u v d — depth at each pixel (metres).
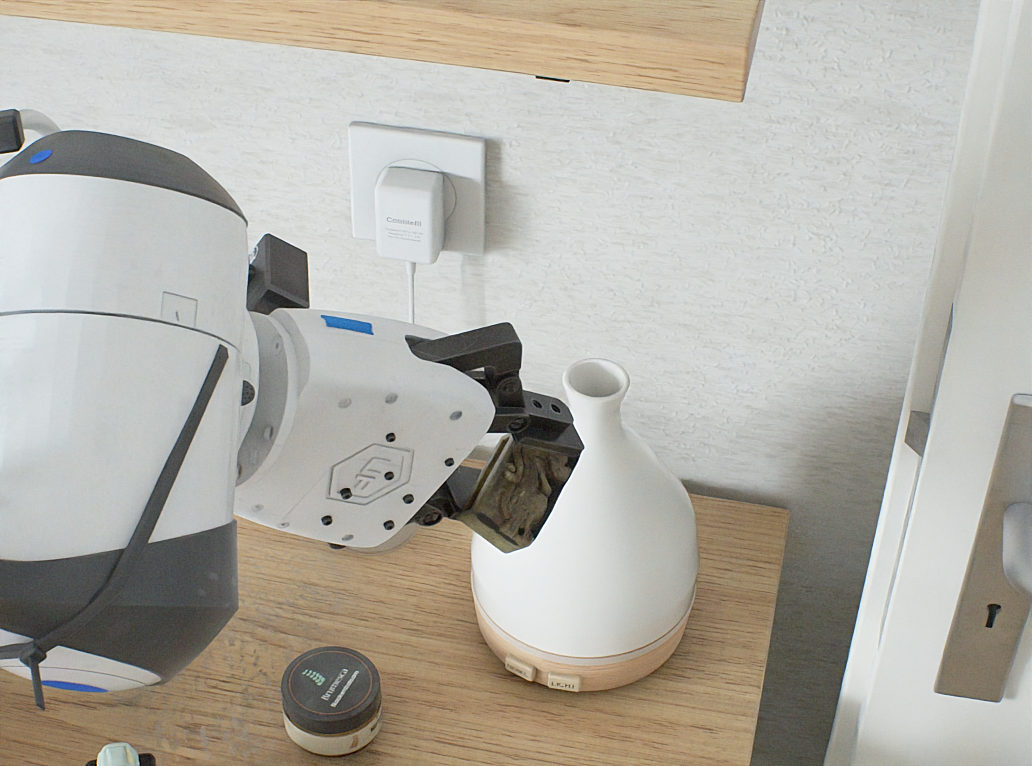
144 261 0.576
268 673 1.083
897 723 1.057
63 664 0.563
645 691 1.077
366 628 1.112
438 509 0.845
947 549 0.960
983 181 0.814
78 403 0.561
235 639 1.103
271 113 1.108
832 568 1.252
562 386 1.199
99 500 0.555
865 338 1.120
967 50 0.980
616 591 1.018
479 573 1.060
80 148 0.590
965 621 0.981
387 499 0.798
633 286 1.134
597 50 0.800
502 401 0.811
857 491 1.202
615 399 0.985
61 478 0.554
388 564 1.153
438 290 1.169
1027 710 1.027
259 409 0.742
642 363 1.172
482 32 0.806
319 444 0.753
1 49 1.120
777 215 1.077
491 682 1.081
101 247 0.573
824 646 1.303
